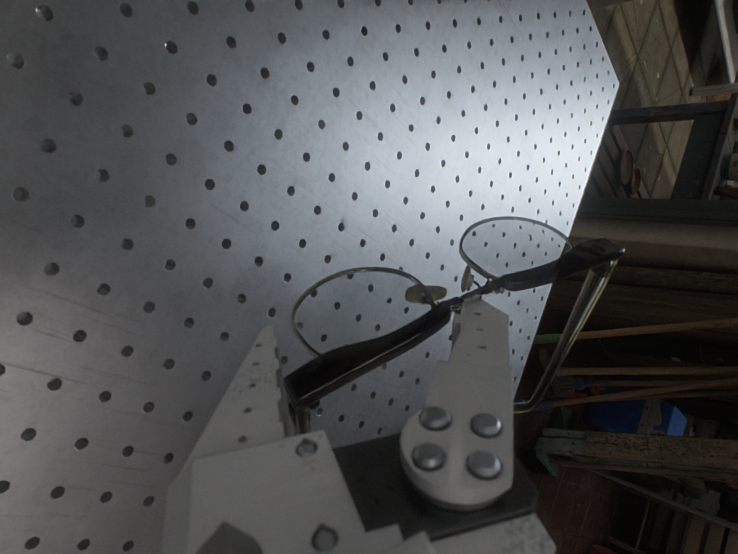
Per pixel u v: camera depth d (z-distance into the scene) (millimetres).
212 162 284
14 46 214
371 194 376
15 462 237
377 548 82
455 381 111
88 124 238
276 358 143
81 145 237
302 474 95
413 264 422
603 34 2377
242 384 132
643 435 2223
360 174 365
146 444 281
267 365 140
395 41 370
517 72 491
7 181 220
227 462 99
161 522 295
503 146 493
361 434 407
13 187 221
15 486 239
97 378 258
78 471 258
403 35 375
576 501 3050
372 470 100
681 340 2184
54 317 240
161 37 256
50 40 223
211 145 283
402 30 374
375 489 96
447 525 89
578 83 585
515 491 94
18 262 227
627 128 2756
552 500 2778
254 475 96
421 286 170
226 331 307
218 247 295
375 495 95
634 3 2577
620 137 2211
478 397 106
